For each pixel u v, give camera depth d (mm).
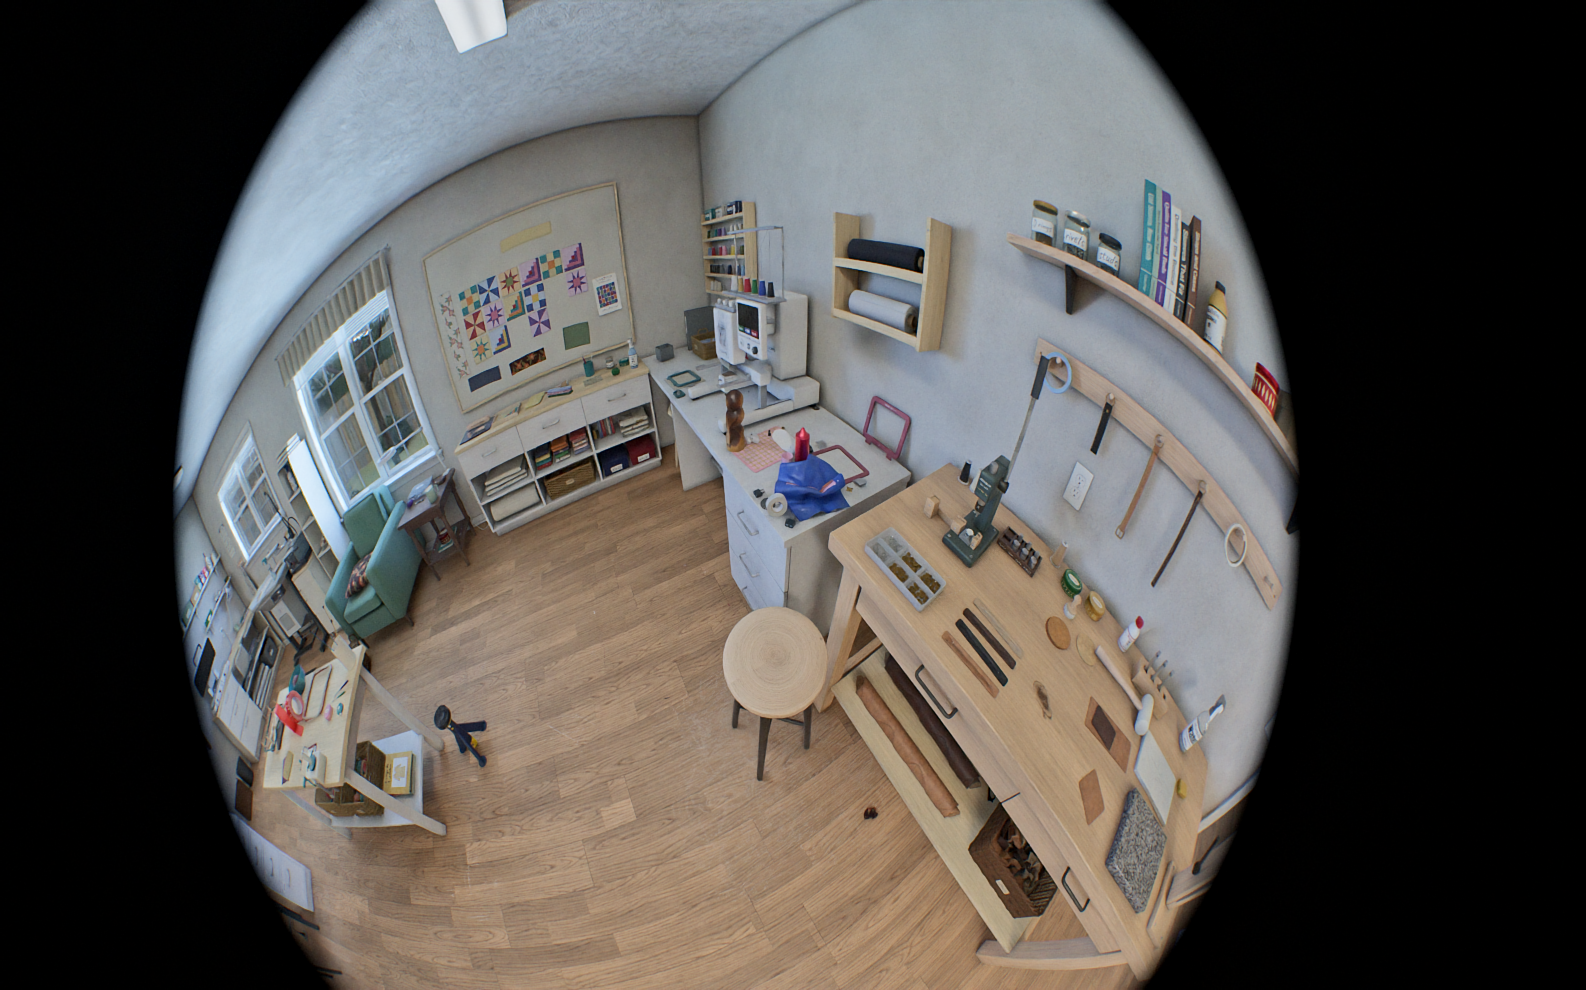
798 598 1297
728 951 699
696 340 2415
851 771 1171
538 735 1297
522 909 696
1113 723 329
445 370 1791
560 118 1191
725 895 864
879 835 959
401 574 1633
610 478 2631
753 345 1299
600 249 2006
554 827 1000
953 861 669
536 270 1839
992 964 359
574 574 2044
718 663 1593
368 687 735
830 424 1580
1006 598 648
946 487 967
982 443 938
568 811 1063
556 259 1877
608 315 2305
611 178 1764
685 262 2397
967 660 562
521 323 1974
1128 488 443
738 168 1619
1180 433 239
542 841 943
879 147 812
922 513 889
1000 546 764
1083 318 458
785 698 826
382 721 1103
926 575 728
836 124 906
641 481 2725
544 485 2536
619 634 1727
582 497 2629
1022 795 370
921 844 887
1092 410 516
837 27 574
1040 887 423
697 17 597
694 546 2168
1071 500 645
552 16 344
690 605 1848
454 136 729
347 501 1578
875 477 1262
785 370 1666
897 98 623
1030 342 652
